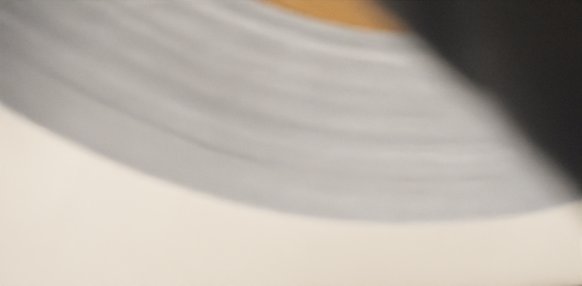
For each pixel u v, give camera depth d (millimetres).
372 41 92
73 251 137
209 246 142
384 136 94
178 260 141
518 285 157
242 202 92
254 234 143
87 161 135
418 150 96
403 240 150
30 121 85
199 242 141
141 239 139
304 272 147
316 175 93
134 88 87
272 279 146
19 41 84
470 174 98
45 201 134
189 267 142
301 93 91
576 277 160
